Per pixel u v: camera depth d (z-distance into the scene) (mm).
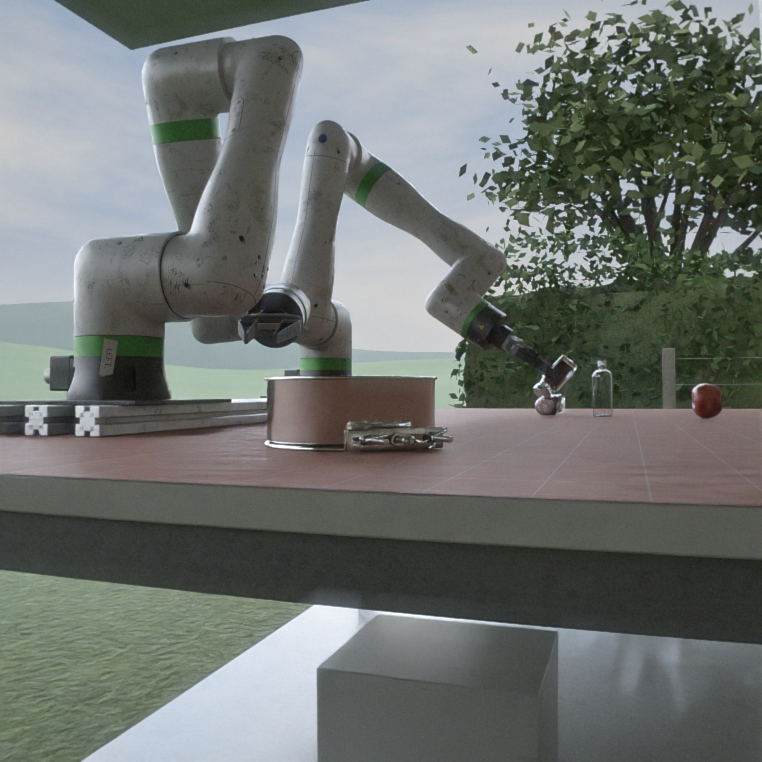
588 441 816
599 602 390
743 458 601
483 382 7105
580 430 1037
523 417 1541
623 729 1208
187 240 1040
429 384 755
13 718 1769
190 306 1045
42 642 2324
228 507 453
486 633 1108
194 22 4854
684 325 6363
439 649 1041
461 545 415
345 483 459
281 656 1566
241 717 1267
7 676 2036
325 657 1560
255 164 1091
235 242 1024
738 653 1548
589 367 6677
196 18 4800
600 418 1461
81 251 1087
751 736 1169
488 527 400
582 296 6679
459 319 1715
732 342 6265
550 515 389
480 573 411
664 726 1215
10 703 1856
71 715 1793
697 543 365
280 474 510
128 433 978
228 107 1242
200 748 1152
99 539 497
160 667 2124
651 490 416
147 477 492
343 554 438
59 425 971
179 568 475
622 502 378
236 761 1111
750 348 6167
